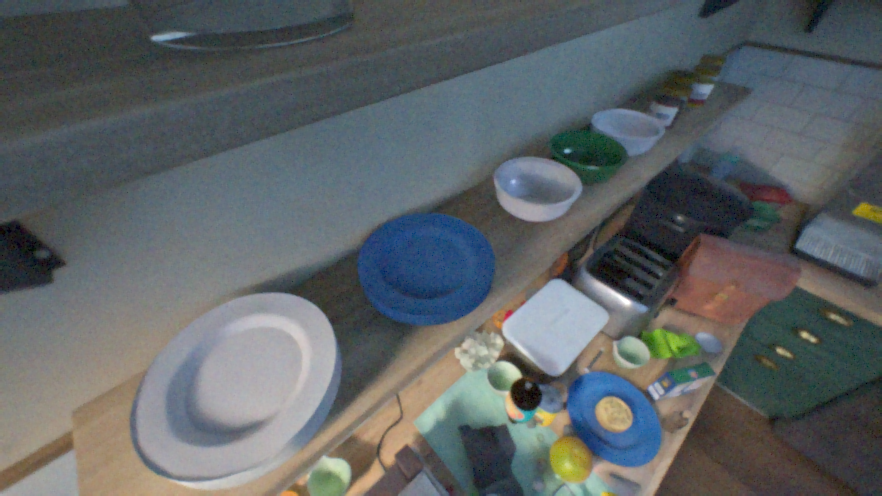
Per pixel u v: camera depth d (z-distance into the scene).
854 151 1.462
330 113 0.156
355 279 0.505
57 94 0.120
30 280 0.255
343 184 0.459
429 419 0.953
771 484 1.583
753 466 1.635
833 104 1.445
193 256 0.374
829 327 1.357
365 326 0.447
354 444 0.909
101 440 0.351
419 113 0.481
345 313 0.462
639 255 1.184
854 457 1.471
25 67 0.142
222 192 0.358
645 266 1.118
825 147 1.521
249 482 0.325
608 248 1.174
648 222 1.244
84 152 0.108
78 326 0.334
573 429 0.895
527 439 0.916
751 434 1.735
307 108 0.148
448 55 0.184
